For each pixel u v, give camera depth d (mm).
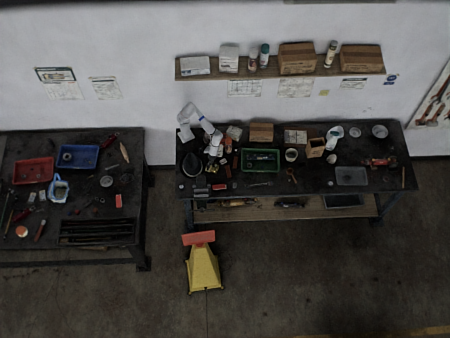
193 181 3820
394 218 4650
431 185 4848
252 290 4260
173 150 4545
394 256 4448
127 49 3226
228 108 3932
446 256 4454
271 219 4430
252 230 4558
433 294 4264
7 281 4260
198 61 3222
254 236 4527
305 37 3205
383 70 3289
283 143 4025
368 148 4012
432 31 3200
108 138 3968
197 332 4066
